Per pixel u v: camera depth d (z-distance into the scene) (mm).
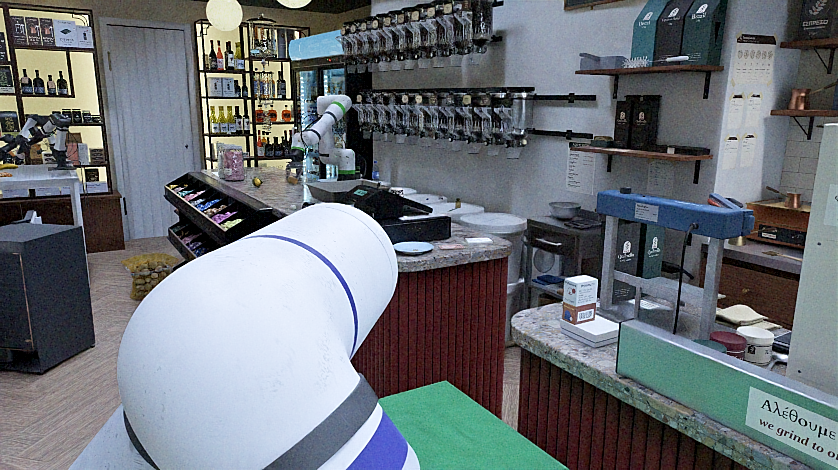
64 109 5779
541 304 3462
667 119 2952
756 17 2692
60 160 4888
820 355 1083
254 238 398
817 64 2866
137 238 6623
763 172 2959
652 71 2796
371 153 5762
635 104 2990
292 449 300
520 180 3924
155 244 6420
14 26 5466
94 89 6118
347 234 462
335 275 396
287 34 6770
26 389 3263
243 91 6614
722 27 2635
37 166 5406
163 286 331
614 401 1372
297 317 333
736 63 2682
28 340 3355
